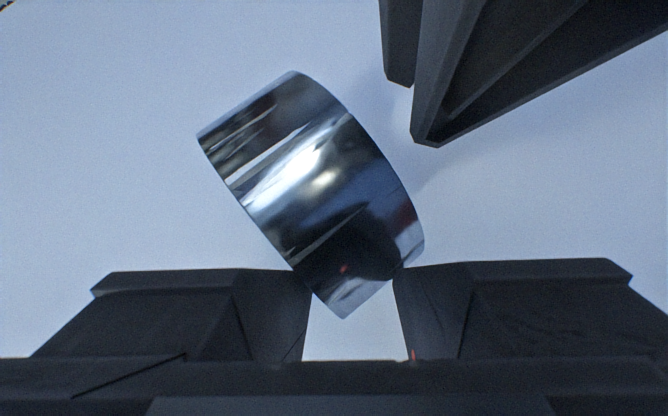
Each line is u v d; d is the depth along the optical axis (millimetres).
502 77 71
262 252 260
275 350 71
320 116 99
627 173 245
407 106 285
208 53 331
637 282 222
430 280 70
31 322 265
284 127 99
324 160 96
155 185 291
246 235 266
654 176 242
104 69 341
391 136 278
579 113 264
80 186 300
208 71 324
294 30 327
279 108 104
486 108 74
